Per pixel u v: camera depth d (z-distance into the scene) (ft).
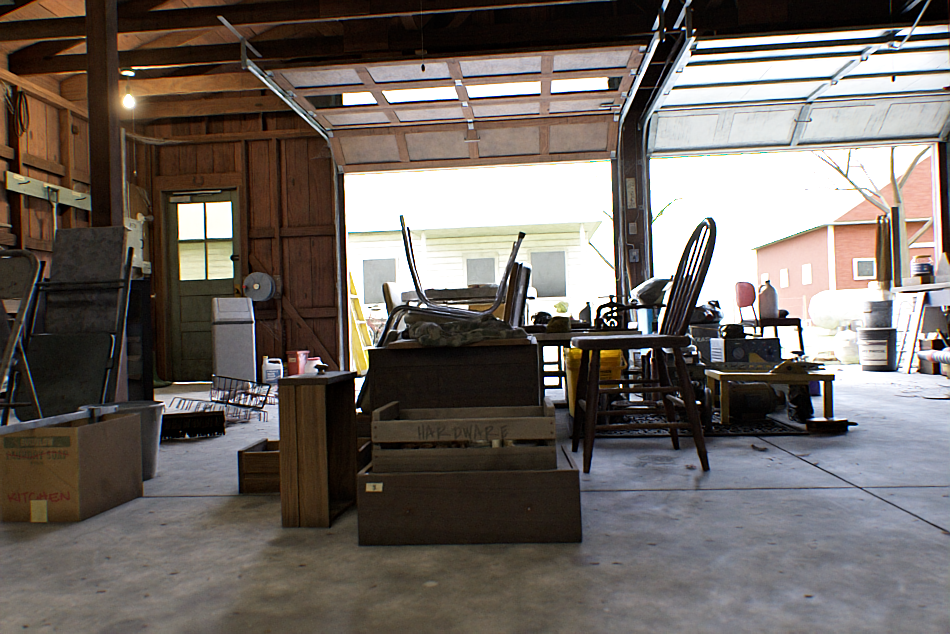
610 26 17.009
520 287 13.501
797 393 10.863
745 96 20.627
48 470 6.433
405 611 4.126
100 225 9.677
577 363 11.857
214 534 5.852
